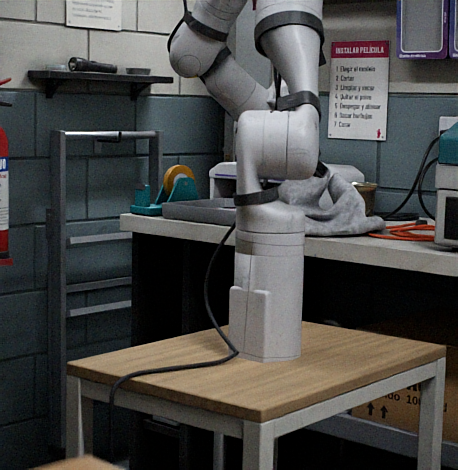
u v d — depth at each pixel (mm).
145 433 2155
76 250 3258
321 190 1882
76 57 3110
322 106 2297
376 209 2224
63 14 3129
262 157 1348
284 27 1408
